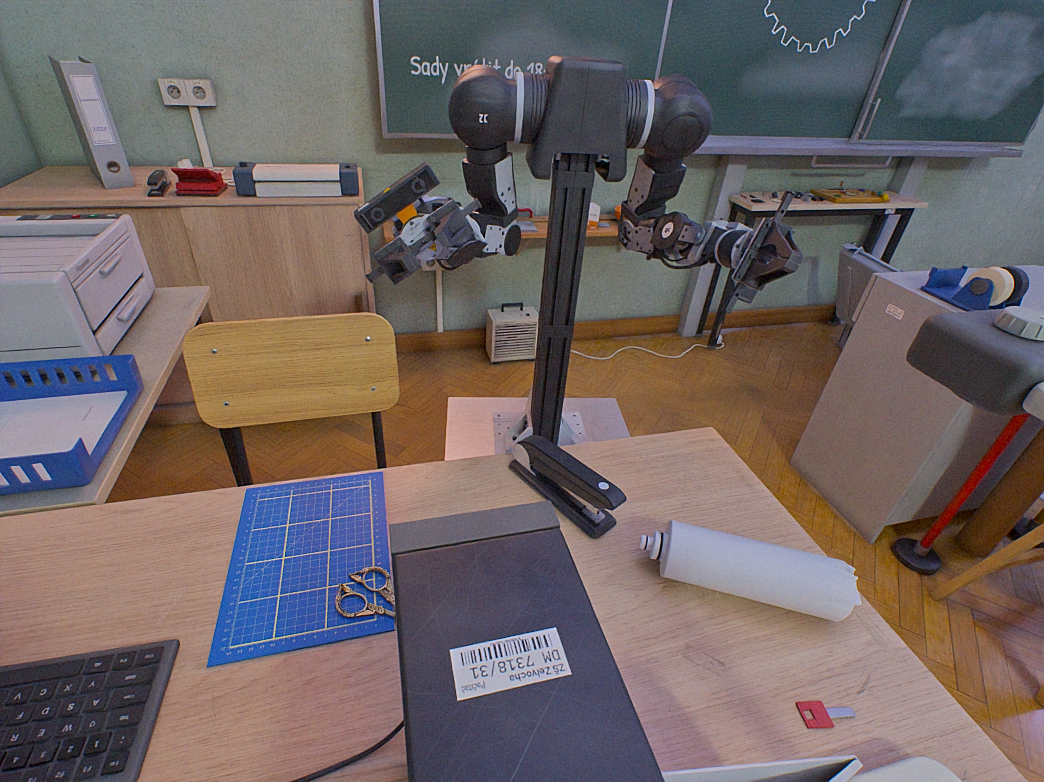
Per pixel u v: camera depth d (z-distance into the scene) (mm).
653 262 2524
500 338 2484
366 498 690
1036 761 1161
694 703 501
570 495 705
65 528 628
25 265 930
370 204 714
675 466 780
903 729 492
